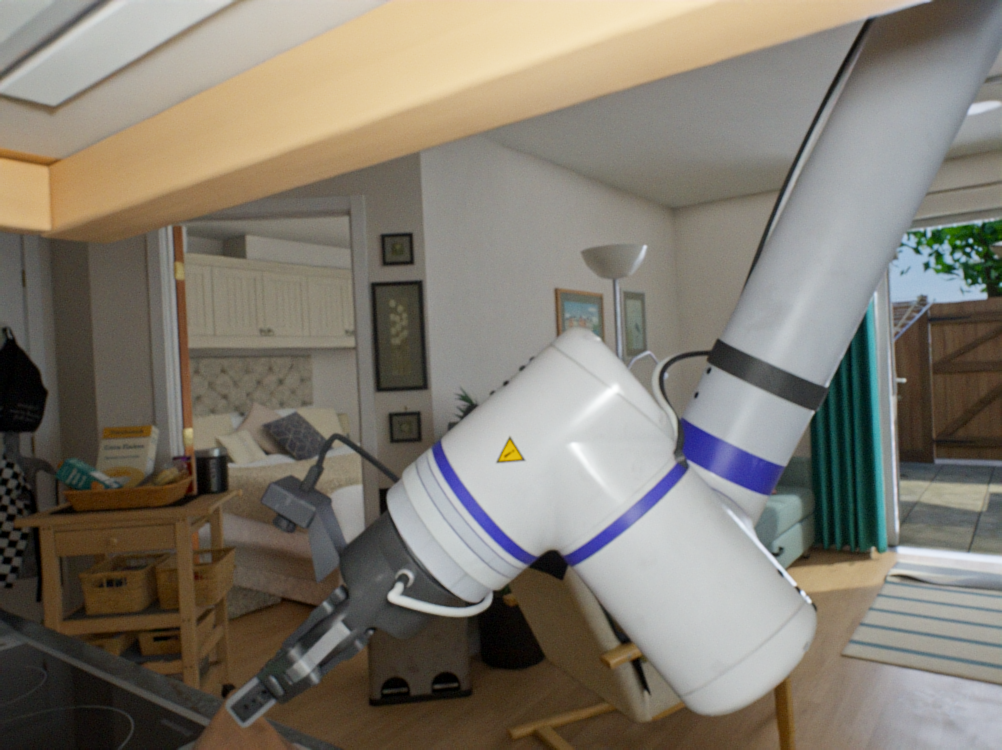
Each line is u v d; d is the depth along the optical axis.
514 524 0.423
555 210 3.954
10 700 0.865
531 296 3.735
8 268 3.137
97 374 3.056
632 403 0.414
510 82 0.202
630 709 2.033
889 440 4.645
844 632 3.286
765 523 3.757
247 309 5.348
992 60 0.499
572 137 3.515
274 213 3.070
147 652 2.607
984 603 3.552
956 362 7.779
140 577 2.589
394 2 0.217
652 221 4.976
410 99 0.215
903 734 2.392
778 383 0.512
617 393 0.415
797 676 2.861
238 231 5.341
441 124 0.233
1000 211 4.175
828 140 0.522
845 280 0.505
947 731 2.398
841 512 4.574
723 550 0.409
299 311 5.728
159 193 0.303
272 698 0.471
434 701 2.797
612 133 3.484
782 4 0.165
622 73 0.199
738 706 0.399
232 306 5.248
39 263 3.222
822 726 2.469
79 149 0.343
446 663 2.810
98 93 0.279
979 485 6.574
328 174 0.285
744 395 0.522
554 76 0.199
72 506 2.657
